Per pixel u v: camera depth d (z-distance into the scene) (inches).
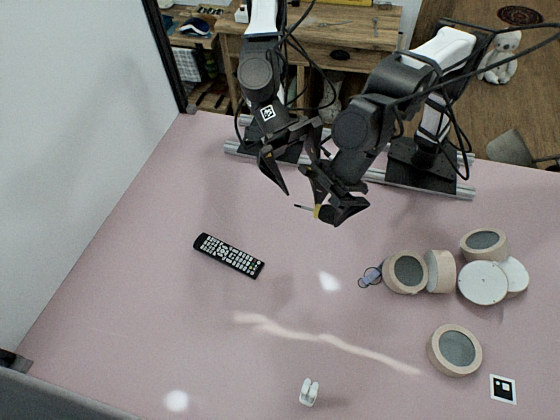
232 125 47.68
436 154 38.10
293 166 42.96
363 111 17.87
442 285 30.52
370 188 40.53
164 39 40.74
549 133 94.24
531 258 34.71
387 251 35.78
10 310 30.13
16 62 26.04
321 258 35.61
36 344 31.76
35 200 30.16
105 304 33.69
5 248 28.43
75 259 36.26
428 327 31.27
